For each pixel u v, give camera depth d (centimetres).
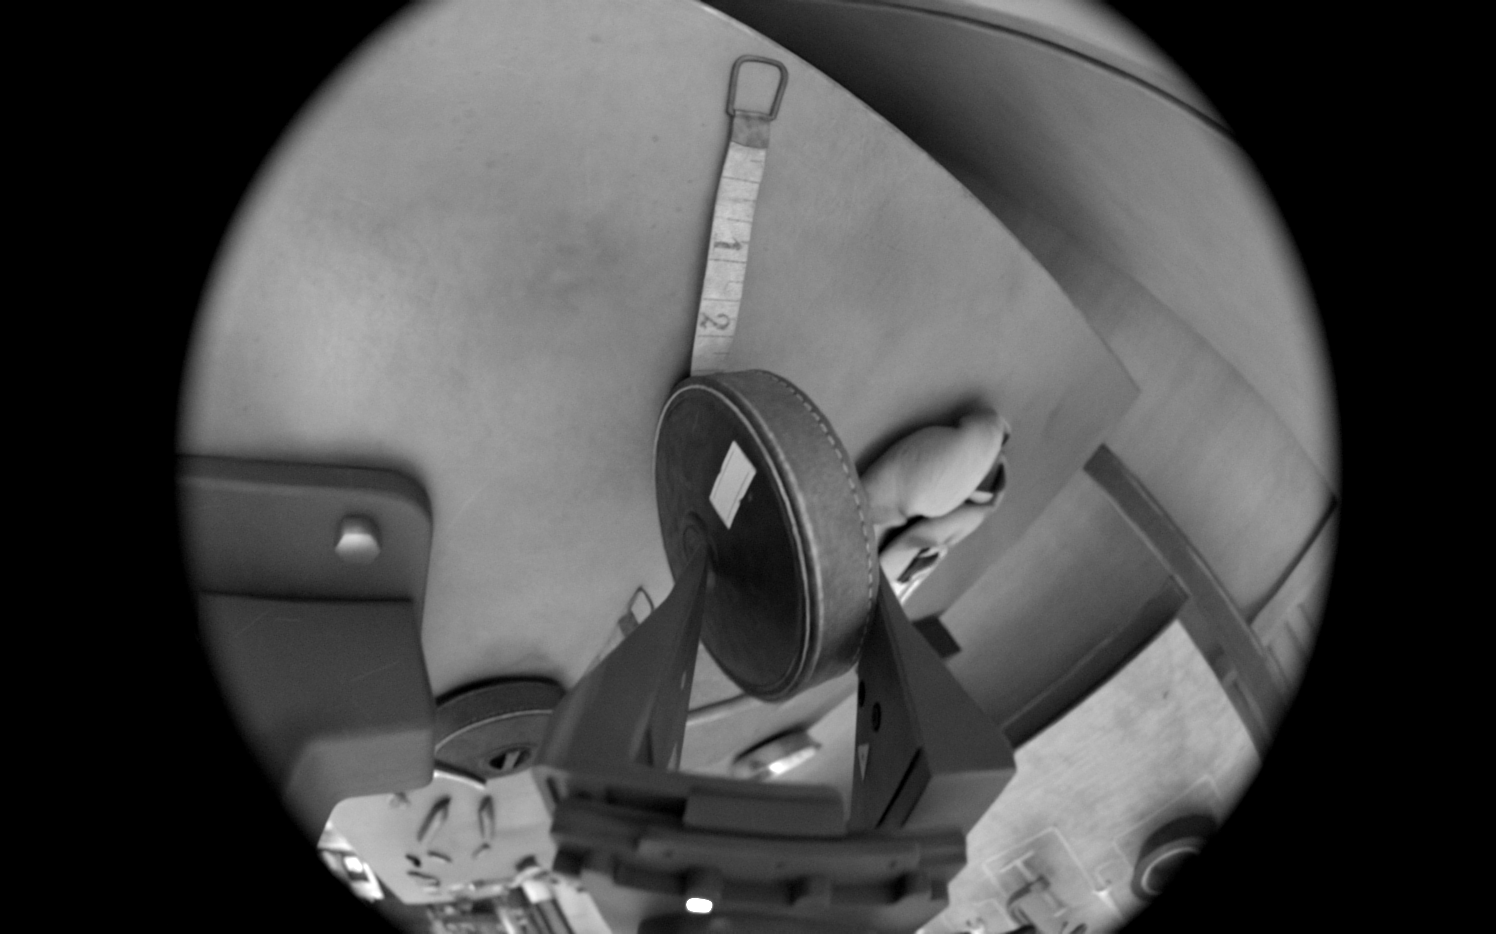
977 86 29.8
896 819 10.6
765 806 8.8
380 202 10.0
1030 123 30.1
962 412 31.9
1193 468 56.7
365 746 13.2
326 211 9.2
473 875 81.3
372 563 16.0
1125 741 46.0
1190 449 57.1
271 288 9.3
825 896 7.7
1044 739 53.8
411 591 18.0
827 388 24.1
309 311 10.6
